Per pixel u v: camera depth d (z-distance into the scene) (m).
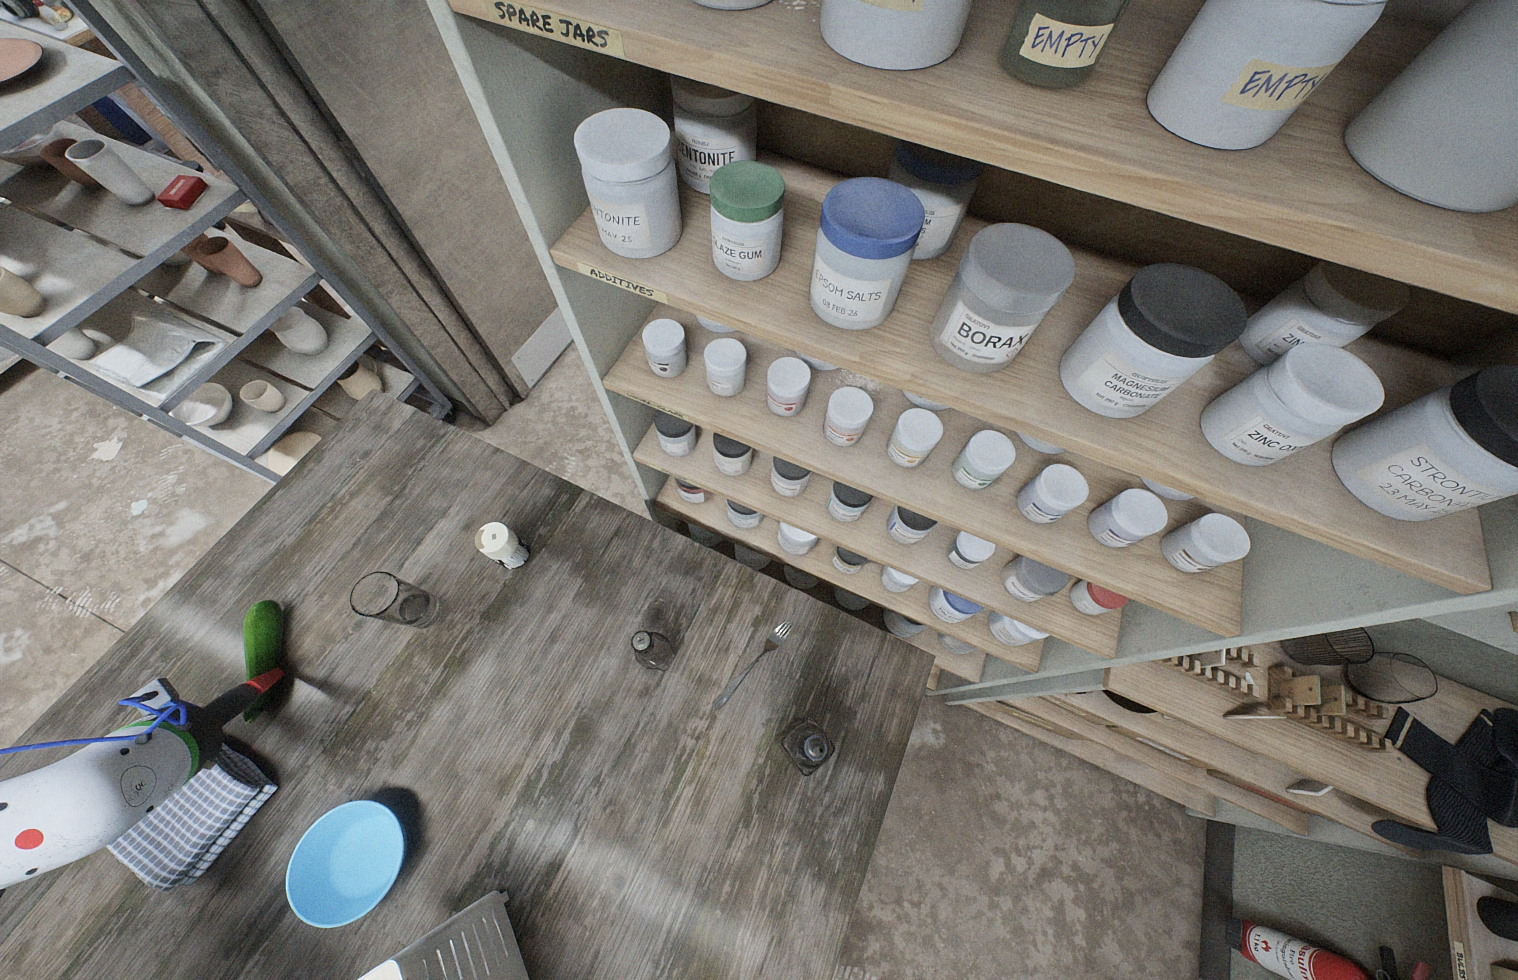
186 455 2.083
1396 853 1.104
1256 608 0.637
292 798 0.822
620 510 1.051
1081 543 0.690
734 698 0.903
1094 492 0.724
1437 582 0.444
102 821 0.534
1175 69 0.291
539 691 0.900
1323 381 0.406
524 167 0.495
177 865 0.728
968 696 1.569
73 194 1.227
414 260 1.563
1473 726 0.944
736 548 1.383
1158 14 0.365
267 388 1.496
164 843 0.739
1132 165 0.289
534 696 0.896
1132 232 0.563
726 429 0.753
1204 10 0.274
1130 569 0.676
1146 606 0.836
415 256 1.561
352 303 1.564
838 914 0.777
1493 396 0.382
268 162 1.162
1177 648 0.736
